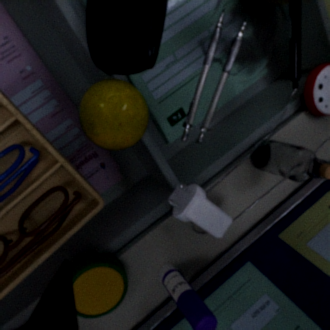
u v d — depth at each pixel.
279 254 0.365
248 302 0.339
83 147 0.401
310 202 0.398
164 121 0.434
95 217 0.418
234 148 0.377
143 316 0.367
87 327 0.341
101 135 0.249
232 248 0.382
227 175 0.364
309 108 0.383
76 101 0.389
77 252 0.363
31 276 0.373
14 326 0.321
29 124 0.245
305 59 0.446
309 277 0.335
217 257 0.391
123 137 0.253
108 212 0.410
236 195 0.380
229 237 0.391
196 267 0.381
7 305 0.345
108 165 0.420
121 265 0.328
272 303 0.329
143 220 0.351
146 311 0.367
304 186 0.406
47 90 0.370
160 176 0.372
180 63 0.424
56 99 0.376
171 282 0.330
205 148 0.418
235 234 0.394
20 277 0.270
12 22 0.341
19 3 0.342
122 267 0.326
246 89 0.482
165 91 0.425
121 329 0.359
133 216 0.365
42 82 0.366
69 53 0.373
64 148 0.392
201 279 0.368
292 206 0.392
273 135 0.382
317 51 0.420
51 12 0.310
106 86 0.245
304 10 0.398
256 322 0.322
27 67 0.356
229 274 0.370
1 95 0.233
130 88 0.251
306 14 0.399
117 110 0.241
